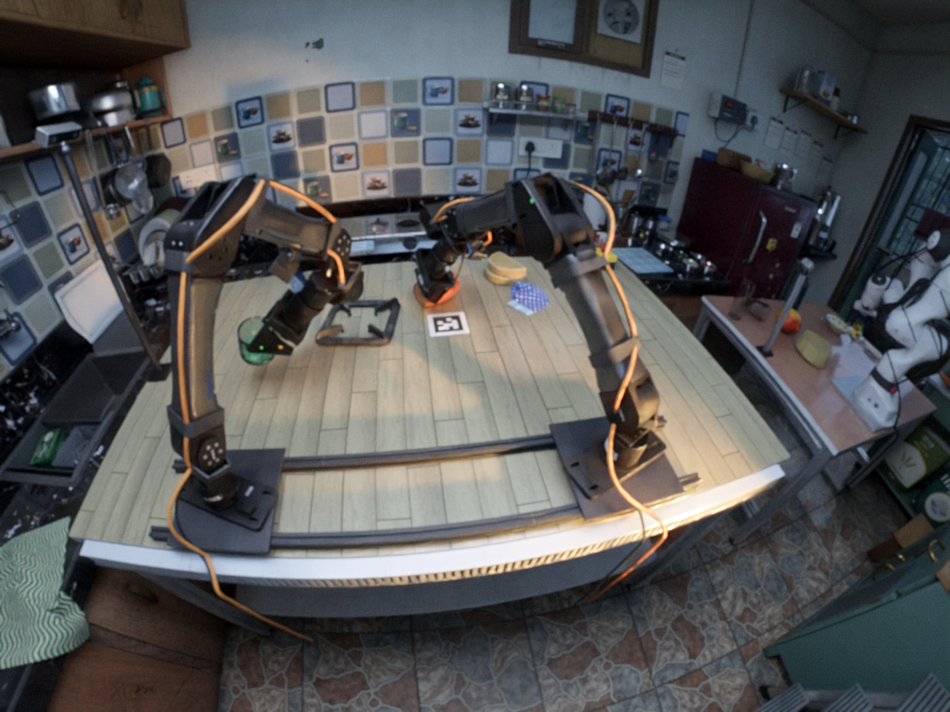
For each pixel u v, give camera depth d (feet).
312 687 2.760
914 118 3.434
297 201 5.309
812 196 5.751
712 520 2.493
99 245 1.523
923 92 3.102
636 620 3.491
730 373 6.945
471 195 5.734
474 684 2.984
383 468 1.858
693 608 3.506
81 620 1.243
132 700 1.414
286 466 1.739
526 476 1.857
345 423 2.076
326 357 2.527
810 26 3.602
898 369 2.541
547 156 5.442
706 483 1.790
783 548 3.937
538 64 4.430
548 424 2.136
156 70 3.181
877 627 1.622
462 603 3.117
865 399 2.971
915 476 3.622
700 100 4.849
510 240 5.395
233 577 1.338
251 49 3.524
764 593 3.471
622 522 1.650
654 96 4.829
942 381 3.309
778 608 3.258
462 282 3.425
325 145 4.810
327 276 1.824
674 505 1.707
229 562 1.349
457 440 2.026
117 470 1.584
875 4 2.866
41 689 0.833
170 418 1.214
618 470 1.731
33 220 2.212
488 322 2.924
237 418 2.034
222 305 3.076
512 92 4.701
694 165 5.542
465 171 5.491
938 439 3.381
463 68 4.379
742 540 4.042
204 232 1.022
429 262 2.546
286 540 1.424
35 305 2.370
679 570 3.944
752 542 4.113
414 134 4.963
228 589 3.363
